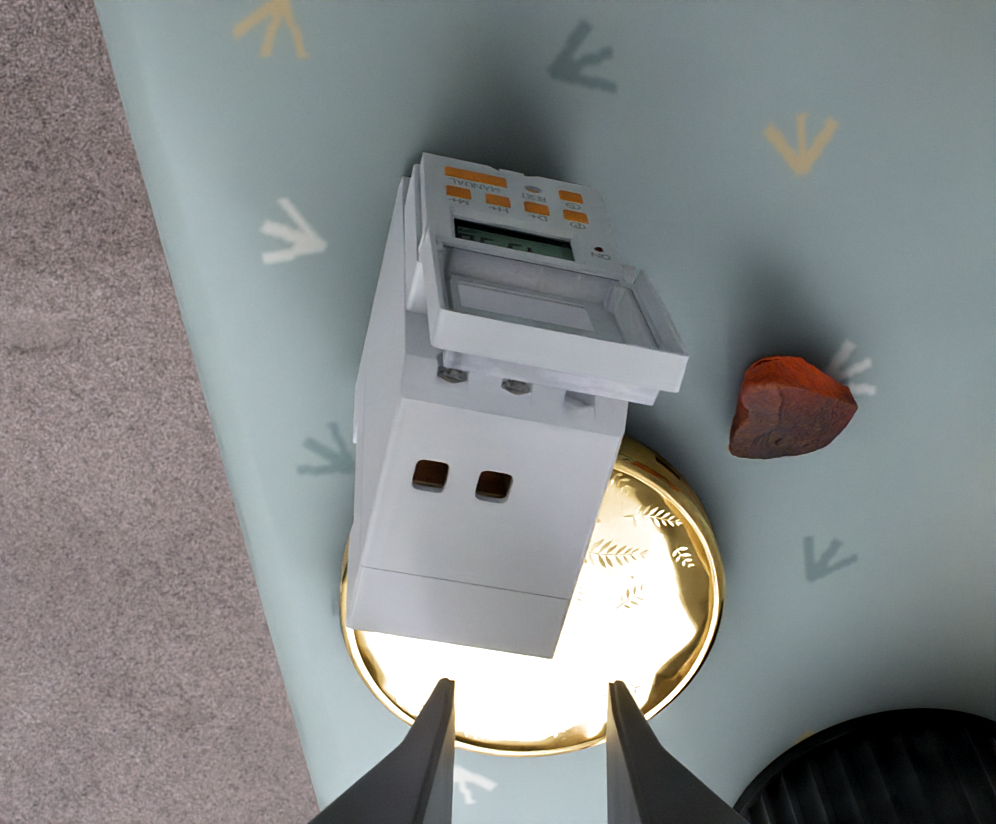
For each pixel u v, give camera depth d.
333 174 0.314
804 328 0.340
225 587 1.391
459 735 0.372
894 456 0.358
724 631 0.379
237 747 1.482
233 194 0.315
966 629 0.384
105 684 1.434
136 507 1.344
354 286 0.327
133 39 0.299
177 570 1.379
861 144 0.320
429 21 0.301
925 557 0.372
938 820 0.364
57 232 1.216
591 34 0.304
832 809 0.377
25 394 1.283
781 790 0.395
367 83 0.306
